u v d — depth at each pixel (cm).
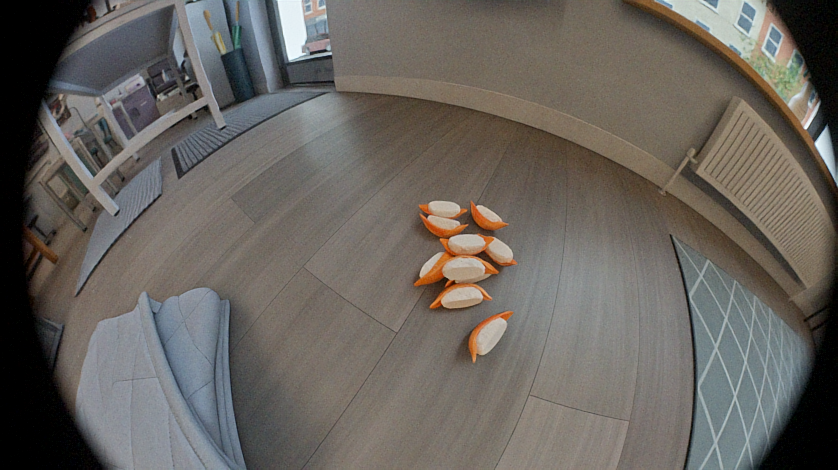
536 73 54.4
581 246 32.8
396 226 34.5
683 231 36.8
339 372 19.7
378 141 53.8
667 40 22.7
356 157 48.3
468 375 20.3
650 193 47.4
